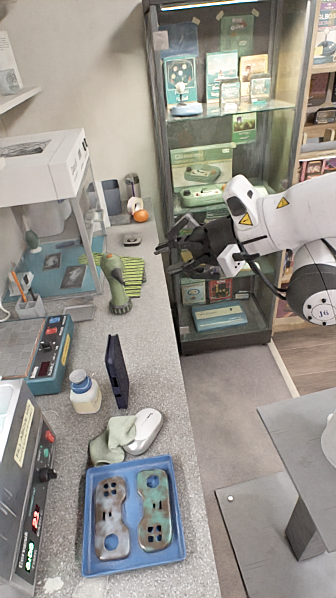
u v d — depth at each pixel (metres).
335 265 0.446
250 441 1.562
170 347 0.898
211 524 1.312
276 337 2.063
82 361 0.887
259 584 1.143
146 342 0.921
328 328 2.080
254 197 0.514
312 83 1.486
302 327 2.096
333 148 1.430
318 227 0.461
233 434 1.597
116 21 1.313
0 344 0.865
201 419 1.675
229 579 1.173
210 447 1.557
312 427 0.841
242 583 1.161
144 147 1.619
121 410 0.759
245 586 1.144
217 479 1.443
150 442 0.678
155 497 0.594
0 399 0.594
